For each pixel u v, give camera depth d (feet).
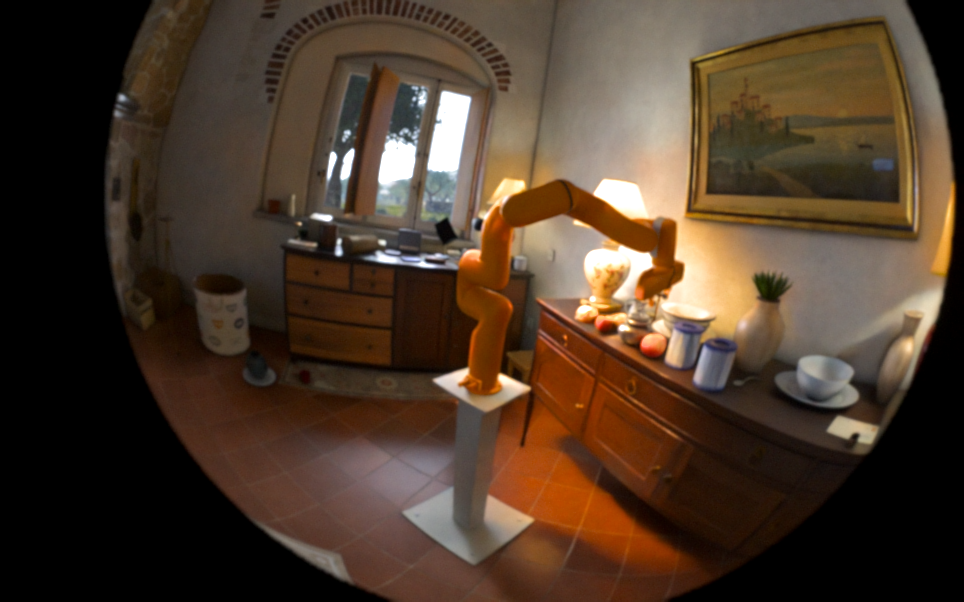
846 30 2.101
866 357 1.692
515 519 3.077
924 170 1.274
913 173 1.422
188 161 5.531
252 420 3.204
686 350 2.892
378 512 2.596
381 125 8.367
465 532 2.638
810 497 0.724
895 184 1.723
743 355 2.677
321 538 1.469
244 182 6.565
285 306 5.723
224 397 3.240
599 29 7.776
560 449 5.148
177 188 5.331
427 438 4.878
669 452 2.407
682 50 5.179
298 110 7.514
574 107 8.467
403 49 8.732
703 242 4.466
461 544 2.362
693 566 1.461
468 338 7.650
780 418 1.625
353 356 6.409
